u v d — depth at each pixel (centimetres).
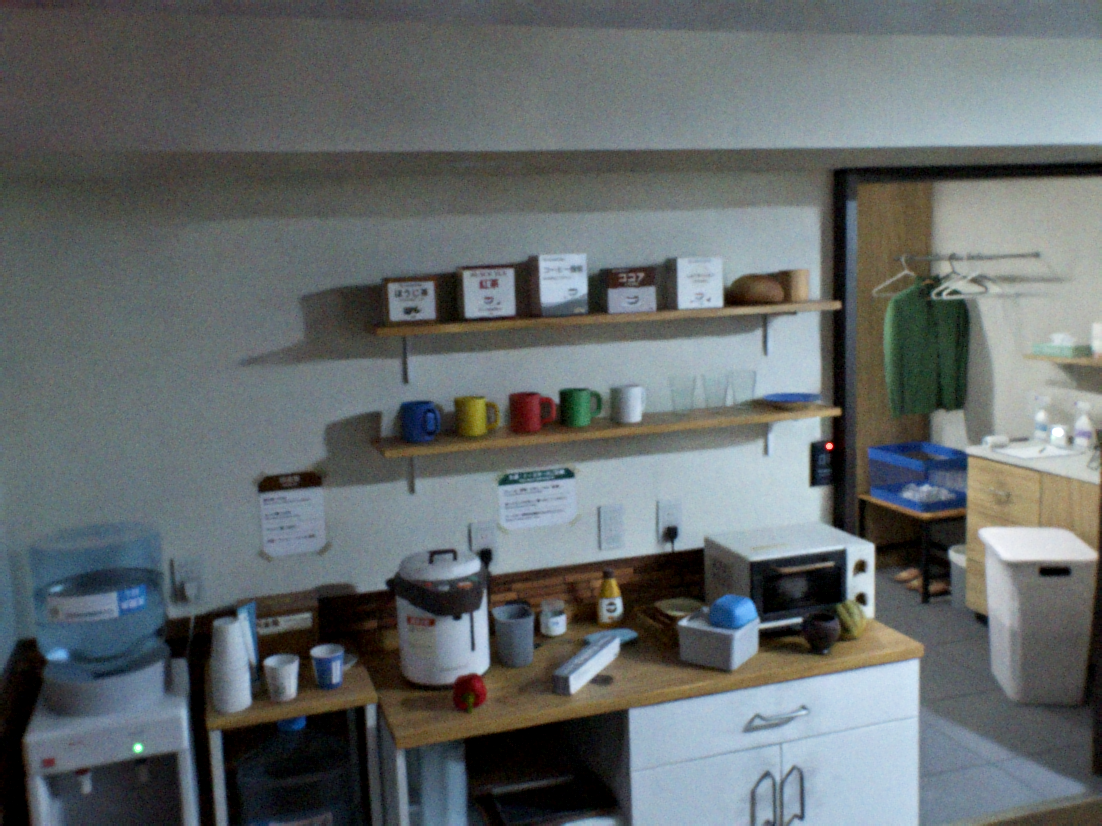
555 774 265.9
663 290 287.6
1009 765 380.0
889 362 554.5
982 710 424.2
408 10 190.3
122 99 186.3
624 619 289.2
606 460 288.7
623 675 251.3
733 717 250.4
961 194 567.4
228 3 181.1
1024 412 537.2
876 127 233.4
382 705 240.0
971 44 238.2
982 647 488.6
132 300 246.5
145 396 250.0
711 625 257.9
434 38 201.5
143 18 185.8
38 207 238.2
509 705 237.1
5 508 243.8
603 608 282.7
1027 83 244.1
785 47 224.3
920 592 562.5
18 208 237.0
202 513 257.3
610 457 288.9
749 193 291.9
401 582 245.4
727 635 248.9
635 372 288.0
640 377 288.7
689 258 274.1
